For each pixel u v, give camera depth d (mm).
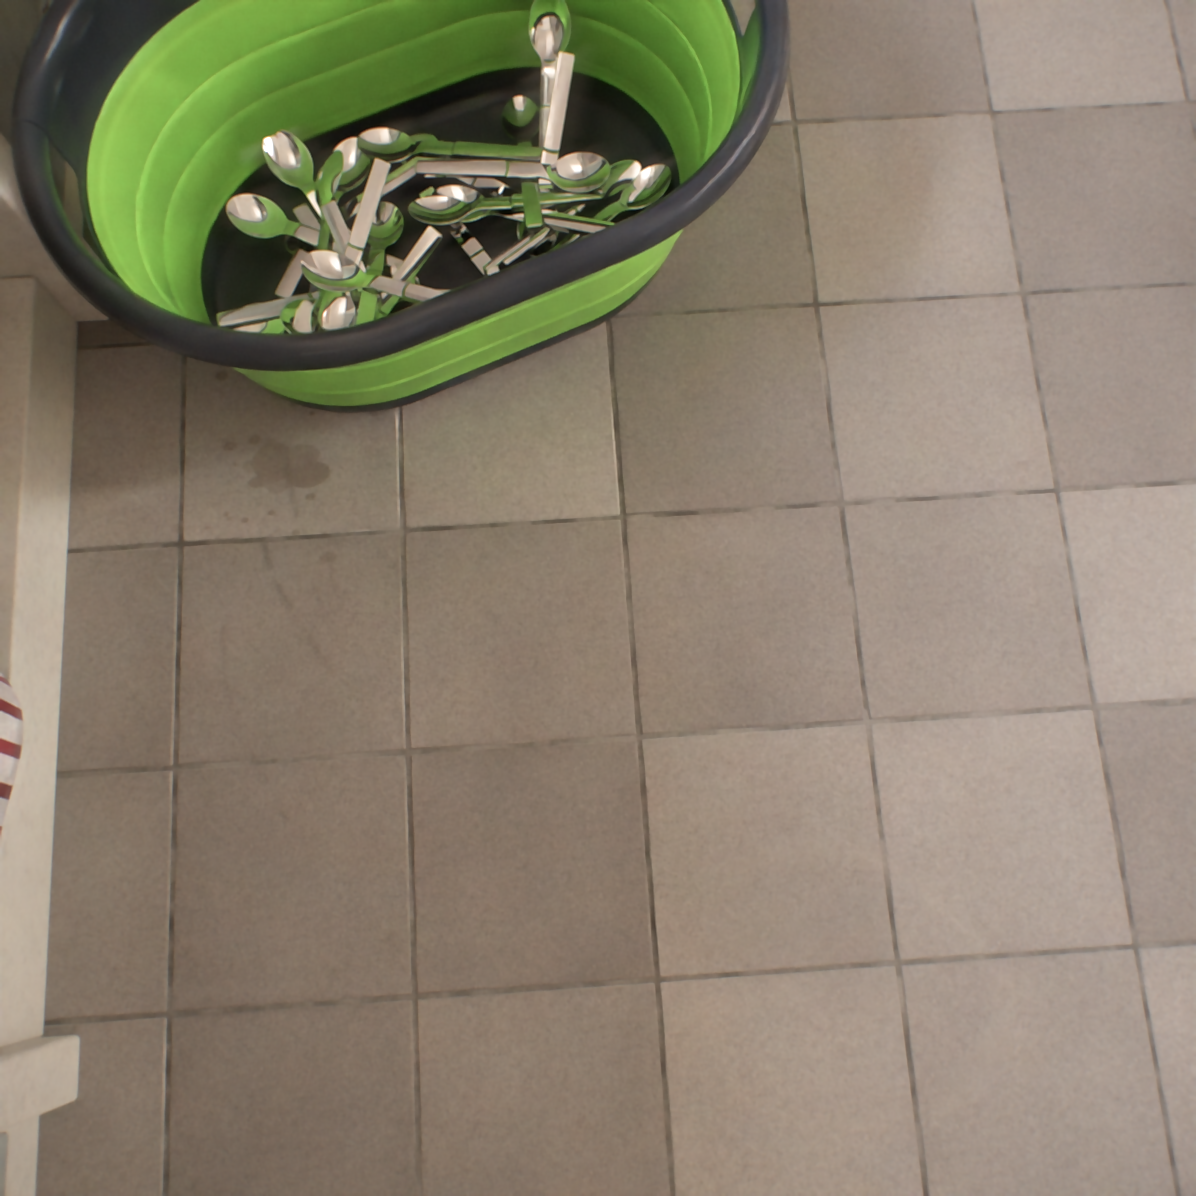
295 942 963
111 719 1007
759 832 987
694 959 961
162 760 999
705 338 1100
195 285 1063
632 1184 919
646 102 1116
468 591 1037
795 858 982
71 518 1052
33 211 829
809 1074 940
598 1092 935
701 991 955
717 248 1123
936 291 1113
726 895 974
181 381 1086
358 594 1036
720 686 1017
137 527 1050
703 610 1034
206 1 956
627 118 1150
